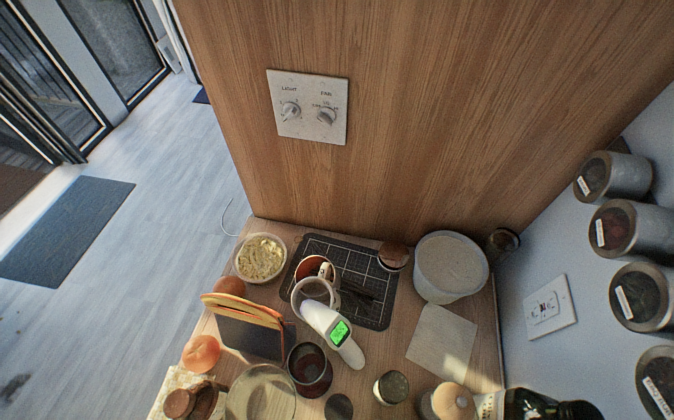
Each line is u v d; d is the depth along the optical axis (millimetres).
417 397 513
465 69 356
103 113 2269
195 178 2061
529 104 373
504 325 577
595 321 363
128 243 1763
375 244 704
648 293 263
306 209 676
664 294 241
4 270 1659
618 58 313
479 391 530
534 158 434
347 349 497
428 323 598
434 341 578
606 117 365
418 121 428
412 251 693
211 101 484
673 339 249
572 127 384
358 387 534
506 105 380
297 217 712
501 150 436
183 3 368
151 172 2095
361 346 574
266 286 645
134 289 1598
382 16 331
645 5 276
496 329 590
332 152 515
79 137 2313
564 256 441
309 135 487
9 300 1565
